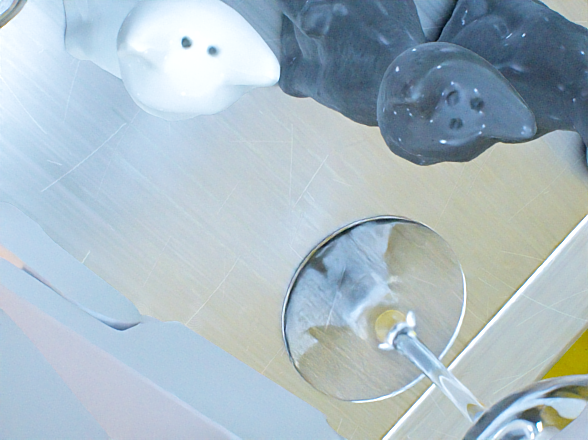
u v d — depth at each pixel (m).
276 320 0.466
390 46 0.377
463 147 0.347
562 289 0.504
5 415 0.070
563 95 0.397
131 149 0.428
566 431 0.131
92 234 0.433
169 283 0.448
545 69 0.404
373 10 0.390
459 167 0.471
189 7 0.317
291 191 0.452
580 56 0.400
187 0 0.319
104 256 0.437
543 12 0.416
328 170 0.454
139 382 0.126
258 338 0.466
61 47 0.410
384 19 0.387
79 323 0.130
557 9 0.464
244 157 0.442
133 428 0.127
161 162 0.433
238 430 0.126
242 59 0.315
